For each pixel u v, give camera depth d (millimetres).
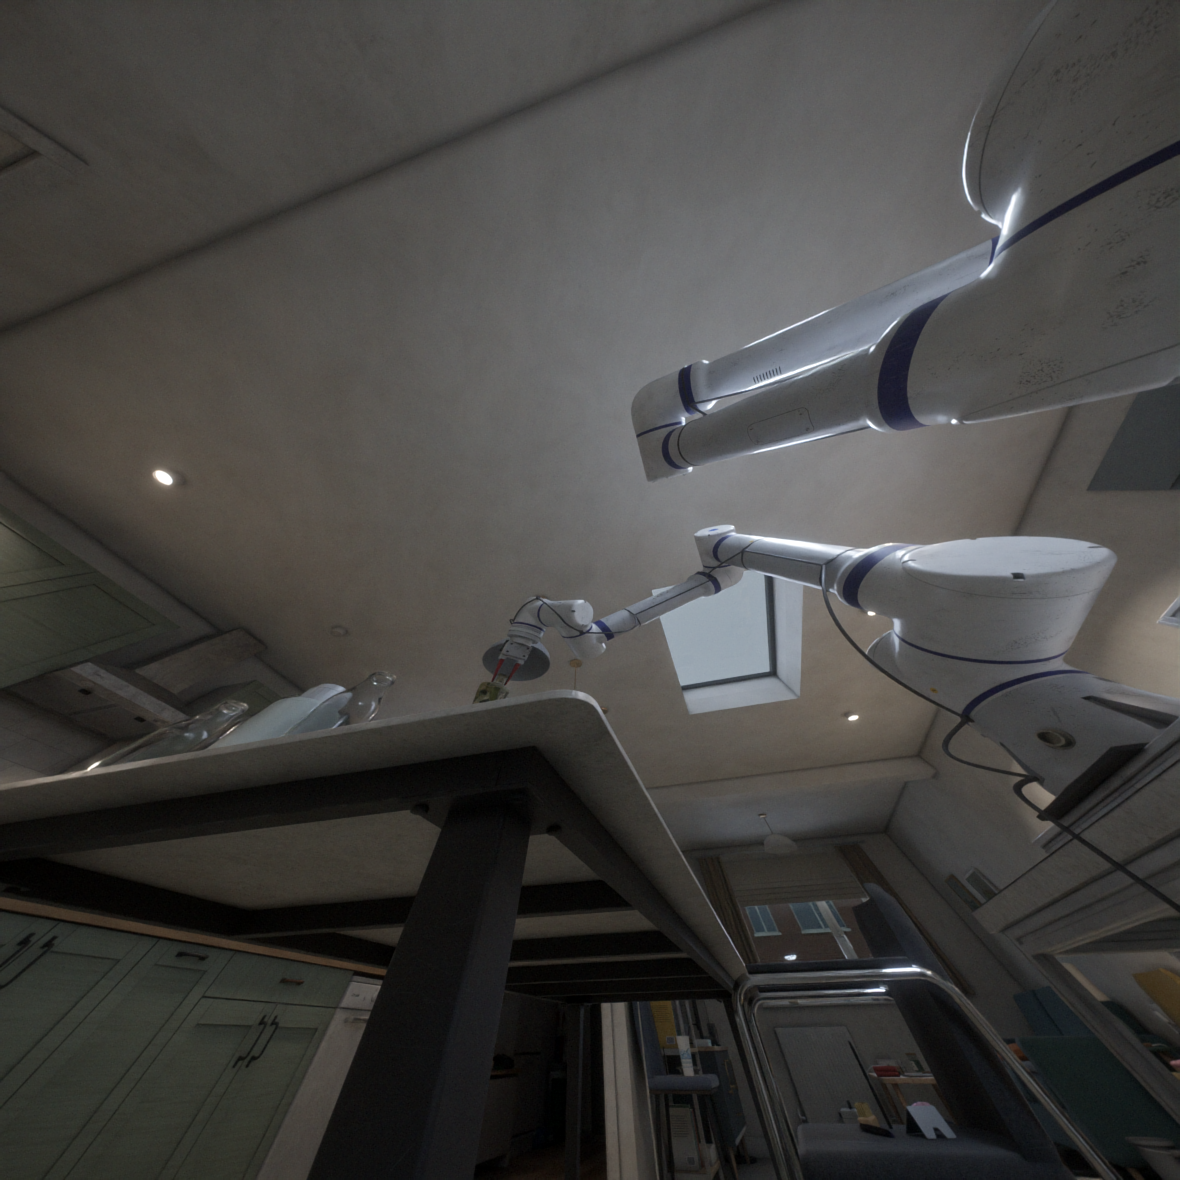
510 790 249
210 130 870
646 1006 2351
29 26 655
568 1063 1291
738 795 3333
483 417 1482
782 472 1636
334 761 299
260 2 694
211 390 1413
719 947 872
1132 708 313
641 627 2230
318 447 1550
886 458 1601
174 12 680
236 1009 1363
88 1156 991
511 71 905
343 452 1563
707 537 900
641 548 1877
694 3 862
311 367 1369
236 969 1402
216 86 796
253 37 737
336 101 876
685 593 934
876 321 462
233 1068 1303
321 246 1164
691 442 619
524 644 828
